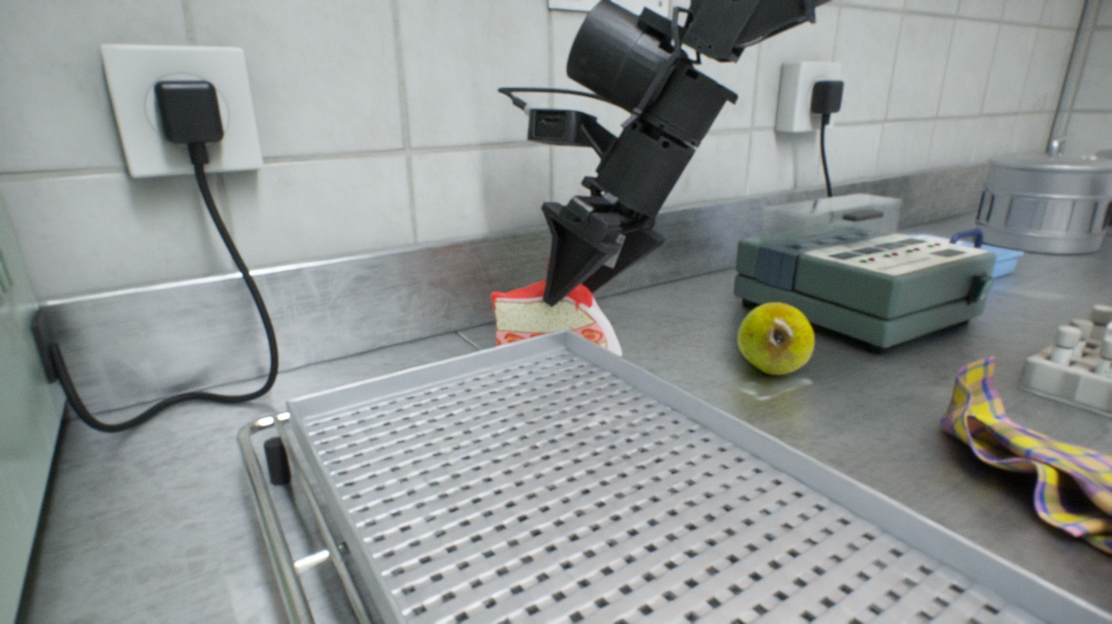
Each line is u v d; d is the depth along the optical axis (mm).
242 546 310
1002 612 219
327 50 477
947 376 482
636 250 524
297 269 491
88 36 398
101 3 397
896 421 418
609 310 640
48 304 409
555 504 281
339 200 515
